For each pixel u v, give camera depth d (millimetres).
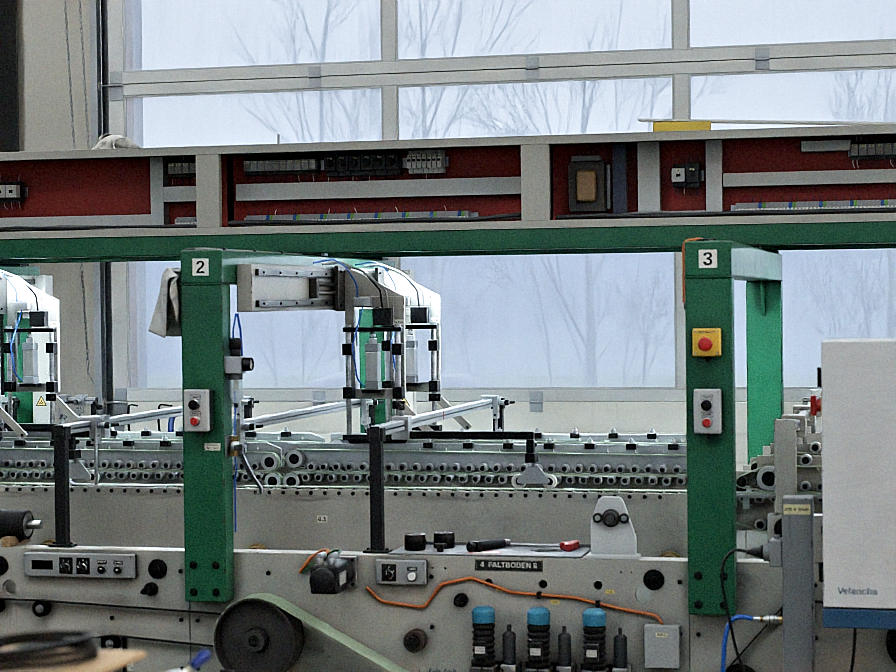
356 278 6774
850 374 4962
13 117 9698
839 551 4976
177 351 9366
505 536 6111
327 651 5865
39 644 2860
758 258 6349
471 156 6927
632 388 8849
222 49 9285
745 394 8728
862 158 6573
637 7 8821
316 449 6792
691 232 6518
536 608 5627
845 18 8608
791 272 8683
